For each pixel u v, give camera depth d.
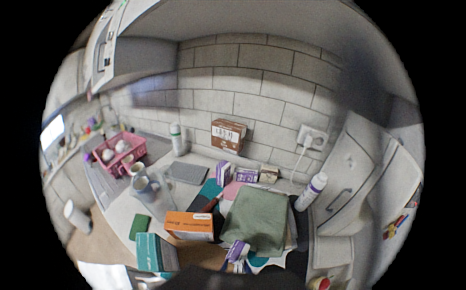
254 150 0.536
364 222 0.177
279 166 0.534
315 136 0.367
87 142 0.636
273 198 0.387
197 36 0.317
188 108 0.532
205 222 0.254
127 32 0.113
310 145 0.366
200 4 0.106
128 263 0.471
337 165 0.306
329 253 0.209
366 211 0.158
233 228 0.305
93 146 0.734
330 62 0.232
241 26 0.232
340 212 0.217
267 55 0.309
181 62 0.408
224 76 0.401
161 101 0.561
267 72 0.345
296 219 0.362
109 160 0.480
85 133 0.773
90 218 0.578
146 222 0.289
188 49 0.365
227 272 0.074
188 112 0.544
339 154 0.306
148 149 0.646
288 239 0.279
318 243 0.248
